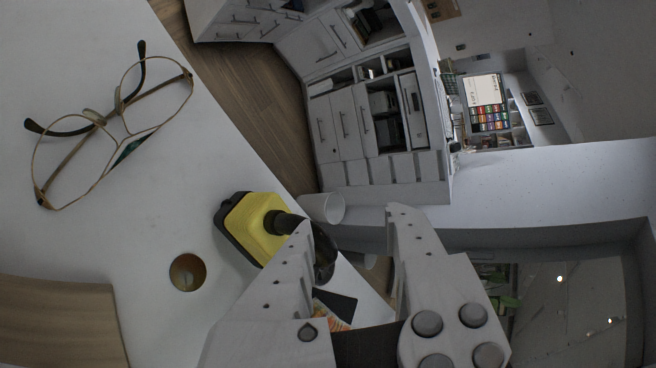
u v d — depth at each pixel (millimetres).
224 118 187
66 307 63
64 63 77
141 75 121
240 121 1255
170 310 133
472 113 1095
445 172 1110
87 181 98
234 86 1225
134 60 122
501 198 954
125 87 119
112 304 90
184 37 964
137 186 128
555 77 2946
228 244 182
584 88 1853
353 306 316
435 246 69
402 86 1173
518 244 865
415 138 1194
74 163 91
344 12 1084
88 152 99
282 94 1515
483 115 1069
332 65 1394
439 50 2368
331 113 1487
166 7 853
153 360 109
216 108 181
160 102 142
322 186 1730
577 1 1160
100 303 83
